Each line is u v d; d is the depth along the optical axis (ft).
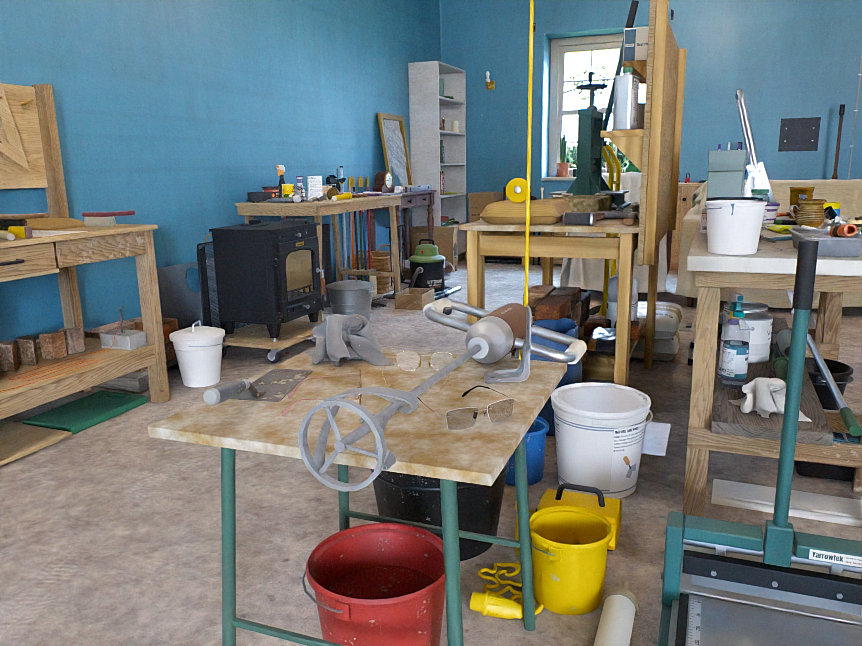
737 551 4.997
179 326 12.875
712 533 4.964
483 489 5.902
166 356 11.345
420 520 5.897
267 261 11.928
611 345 9.354
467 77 24.355
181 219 13.157
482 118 24.469
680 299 17.350
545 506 6.317
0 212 9.815
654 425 9.085
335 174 18.347
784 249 6.472
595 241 7.707
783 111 21.117
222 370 11.957
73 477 7.876
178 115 12.904
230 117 14.274
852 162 20.751
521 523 4.931
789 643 4.657
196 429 3.744
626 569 5.901
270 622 5.298
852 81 20.327
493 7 23.540
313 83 17.073
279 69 15.732
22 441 8.676
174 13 12.641
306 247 12.688
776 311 15.782
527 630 5.152
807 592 4.868
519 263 23.824
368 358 4.916
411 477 5.769
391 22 20.801
